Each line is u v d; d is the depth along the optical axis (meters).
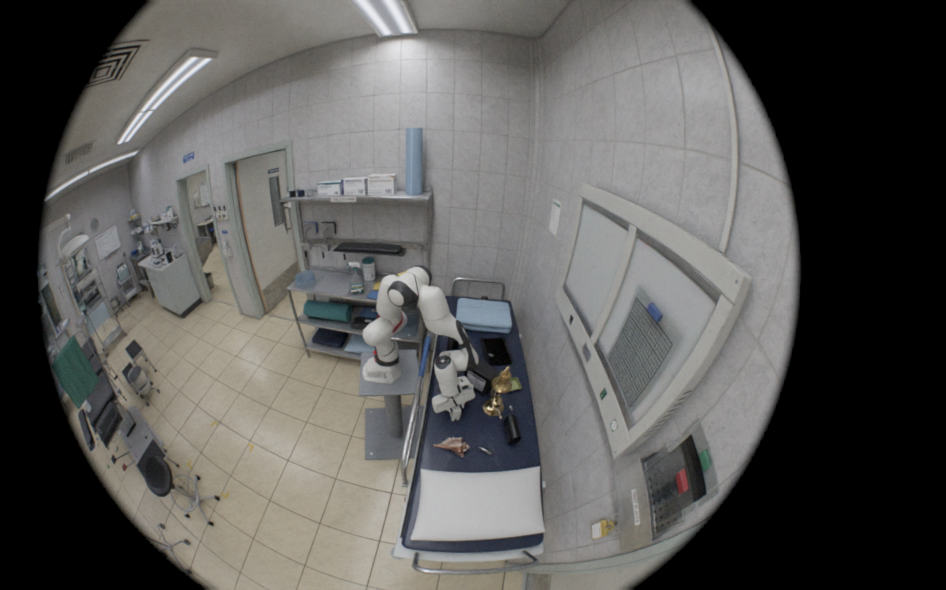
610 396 0.533
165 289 2.372
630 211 0.543
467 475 0.754
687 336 0.288
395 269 2.243
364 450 1.569
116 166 1.721
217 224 2.354
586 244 0.866
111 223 2.004
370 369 1.295
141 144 1.748
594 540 0.271
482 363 1.248
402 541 0.527
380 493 1.243
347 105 1.650
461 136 1.664
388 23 1.090
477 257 2.074
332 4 0.791
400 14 0.968
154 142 1.897
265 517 0.840
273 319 2.946
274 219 3.026
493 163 1.717
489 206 1.871
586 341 0.769
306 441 1.561
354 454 1.526
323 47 1.398
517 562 0.567
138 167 2.140
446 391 0.993
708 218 0.265
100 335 1.506
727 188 0.179
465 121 1.606
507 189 1.787
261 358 2.313
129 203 2.478
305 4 0.712
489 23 1.075
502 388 1.010
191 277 2.845
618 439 0.415
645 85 0.374
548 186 1.492
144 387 1.208
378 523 1.015
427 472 0.788
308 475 1.285
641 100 0.427
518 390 1.229
